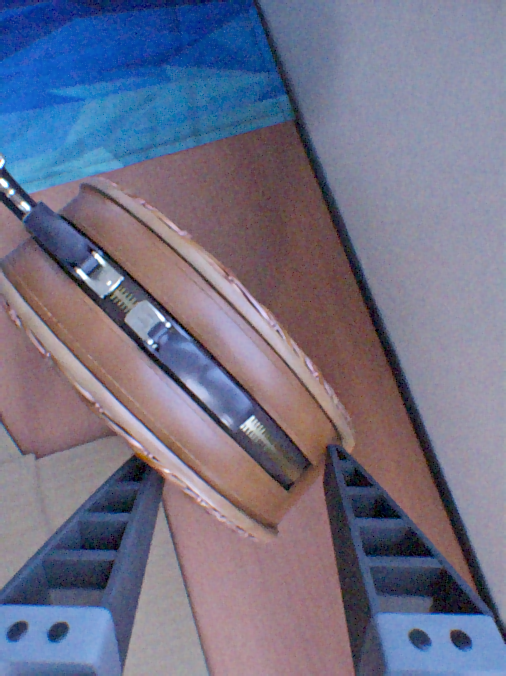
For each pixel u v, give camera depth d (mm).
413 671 97
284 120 355
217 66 363
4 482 289
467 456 271
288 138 352
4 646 99
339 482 150
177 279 140
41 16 366
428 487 301
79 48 361
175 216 335
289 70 365
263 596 284
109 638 108
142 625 275
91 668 98
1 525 284
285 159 349
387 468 303
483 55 167
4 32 361
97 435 300
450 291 234
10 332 312
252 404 141
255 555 289
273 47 384
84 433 300
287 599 284
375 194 283
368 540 136
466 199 200
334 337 320
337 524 148
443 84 192
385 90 236
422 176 227
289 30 340
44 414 302
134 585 131
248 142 350
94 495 142
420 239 247
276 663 276
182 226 334
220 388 137
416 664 98
